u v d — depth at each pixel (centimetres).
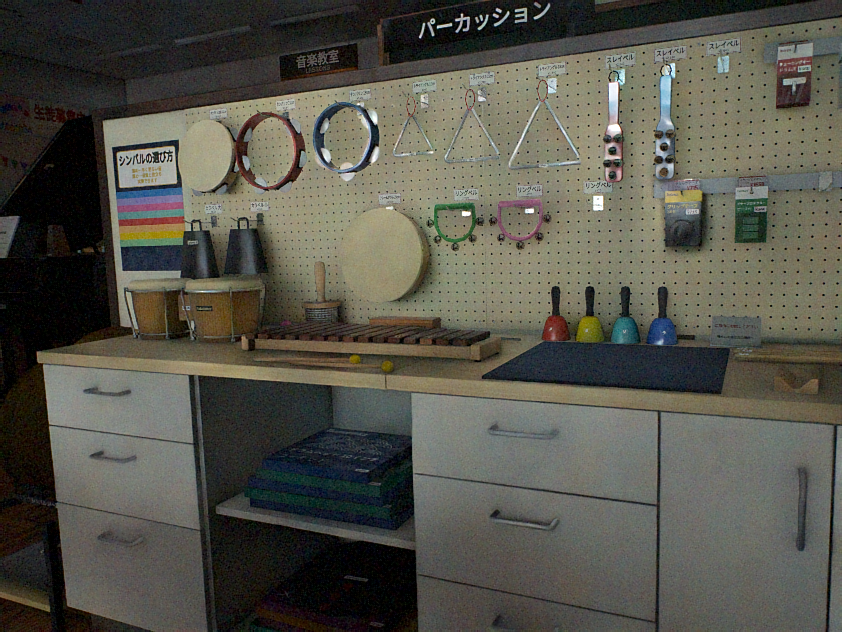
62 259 389.8
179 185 224.9
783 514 106.0
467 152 179.1
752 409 105.8
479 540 128.9
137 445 164.7
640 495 115.0
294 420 189.6
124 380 163.9
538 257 174.6
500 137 174.9
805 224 148.6
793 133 147.5
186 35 901.2
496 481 125.9
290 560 189.6
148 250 234.3
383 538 143.2
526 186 173.6
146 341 187.6
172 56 1000.9
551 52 168.3
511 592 127.4
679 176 158.2
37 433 190.0
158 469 162.7
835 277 147.5
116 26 854.8
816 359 129.3
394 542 142.1
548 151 170.2
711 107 153.6
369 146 179.0
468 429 127.0
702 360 133.6
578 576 121.4
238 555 170.1
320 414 201.0
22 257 380.3
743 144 151.8
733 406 106.9
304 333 159.9
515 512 125.0
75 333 829.6
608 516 117.8
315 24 872.0
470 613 131.6
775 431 105.0
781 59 137.7
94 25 848.2
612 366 130.6
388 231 184.4
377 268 186.3
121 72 1084.9
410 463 158.8
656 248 162.2
